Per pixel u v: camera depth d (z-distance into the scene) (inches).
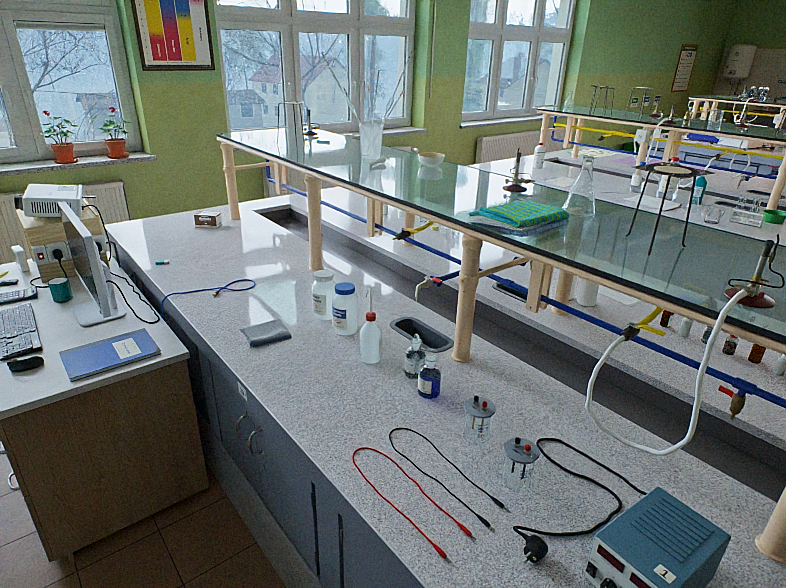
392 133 224.94
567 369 74.21
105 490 77.37
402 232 78.73
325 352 69.44
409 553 42.30
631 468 51.54
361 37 209.93
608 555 37.38
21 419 66.32
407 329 79.03
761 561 42.44
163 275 90.69
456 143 254.29
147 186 171.37
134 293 94.53
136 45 155.29
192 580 76.15
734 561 42.38
